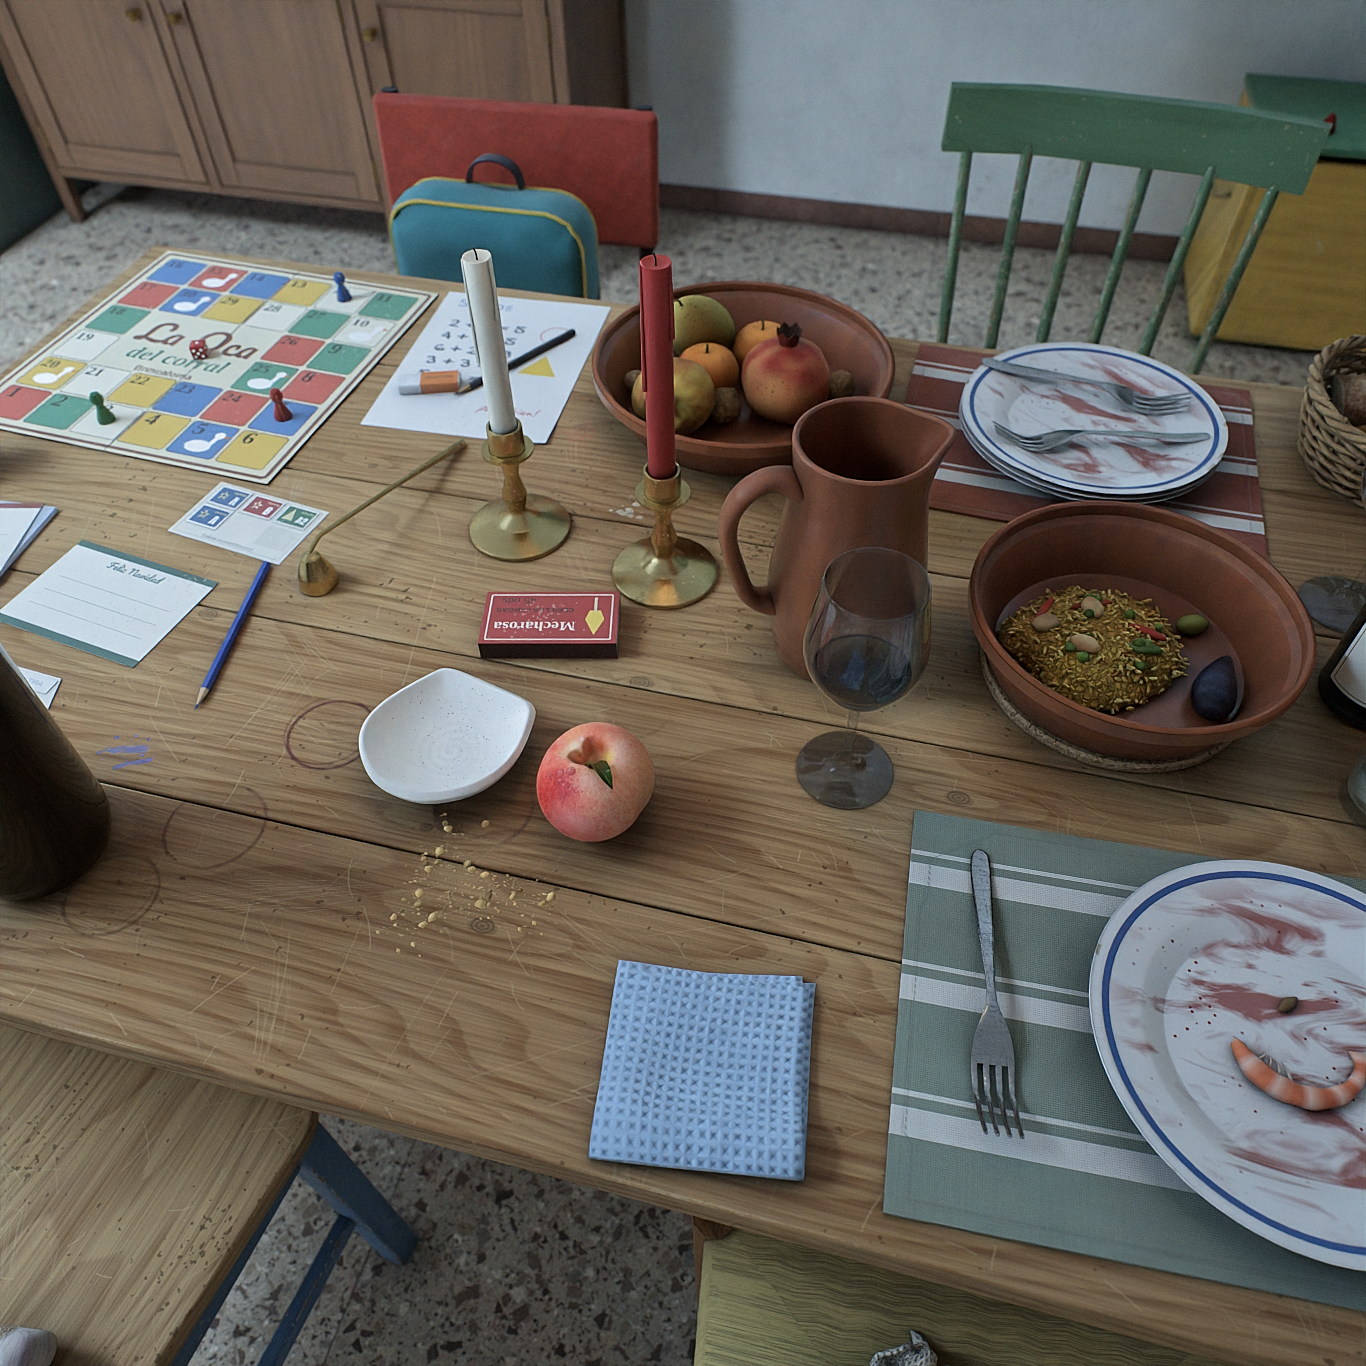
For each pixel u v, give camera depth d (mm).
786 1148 582
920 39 2534
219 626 876
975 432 981
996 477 989
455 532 950
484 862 725
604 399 993
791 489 715
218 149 2698
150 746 795
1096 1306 547
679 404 985
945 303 1412
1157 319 1351
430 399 1085
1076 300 2643
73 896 712
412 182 1449
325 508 974
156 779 775
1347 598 883
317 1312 1211
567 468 1009
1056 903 697
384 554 932
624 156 1371
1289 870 687
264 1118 910
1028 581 869
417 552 933
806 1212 578
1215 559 836
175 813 755
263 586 907
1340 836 731
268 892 712
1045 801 753
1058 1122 606
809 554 738
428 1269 1239
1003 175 2709
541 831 741
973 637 859
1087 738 748
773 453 942
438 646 859
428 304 1205
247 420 1062
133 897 711
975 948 677
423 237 1328
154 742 797
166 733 803
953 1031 641
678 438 946
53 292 2725
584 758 710
